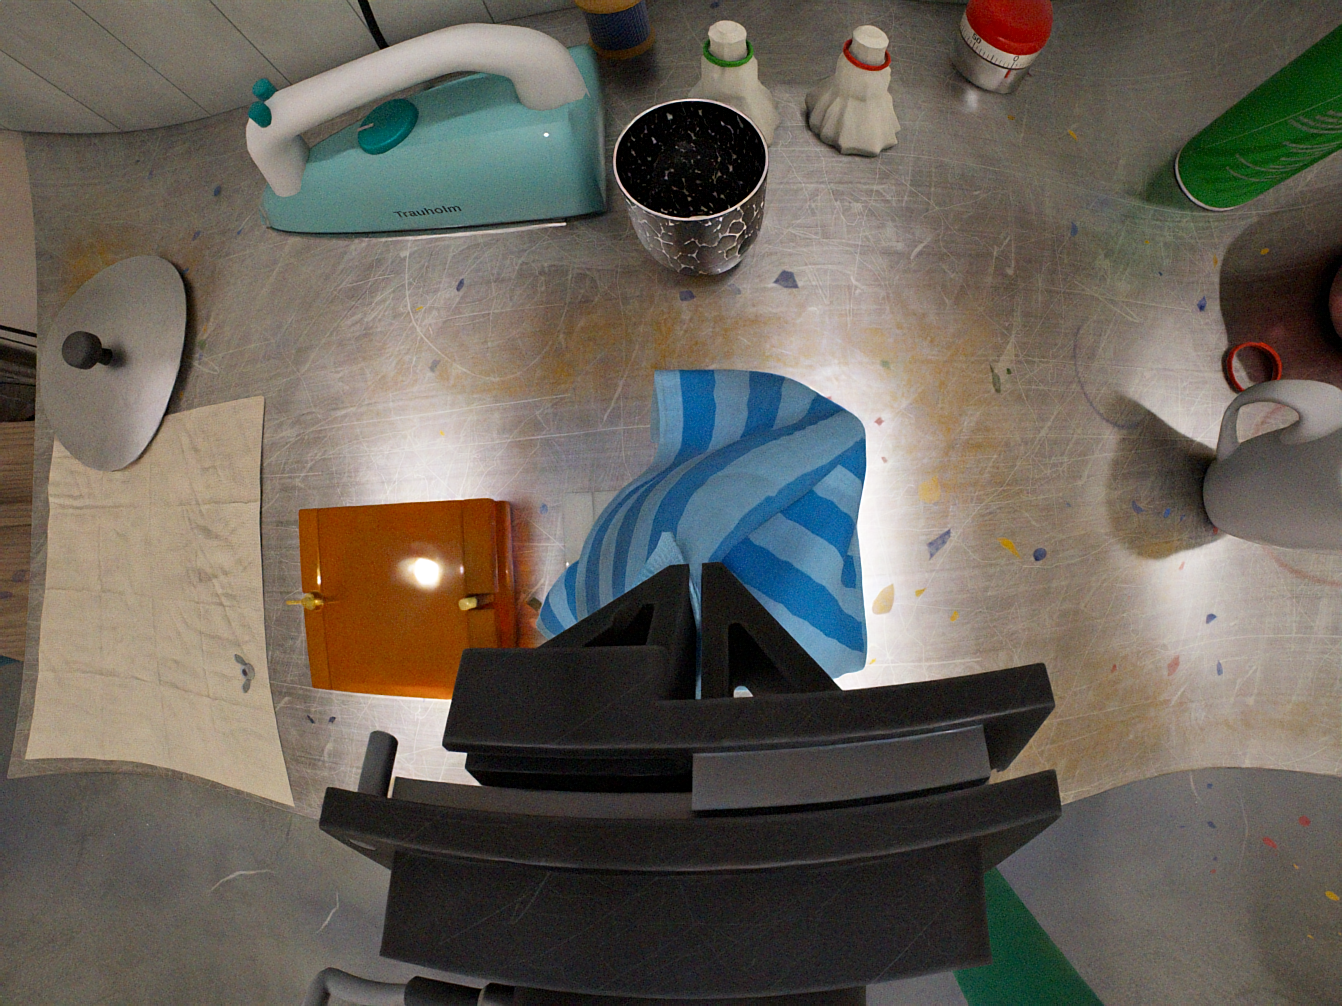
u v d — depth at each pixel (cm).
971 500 35.0
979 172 35.8
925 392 35.5
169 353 39.8
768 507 19.1
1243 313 33.3
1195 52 34.6
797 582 30.5
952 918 5.9
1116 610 33.5
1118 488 33.9
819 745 8.0
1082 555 34.0
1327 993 103.7
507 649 9.4
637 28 35.9
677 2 38.6
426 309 38.7
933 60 36.5
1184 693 32.4
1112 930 107.0
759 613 12.5
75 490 41.6
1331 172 33.3
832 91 32.6
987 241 35.6
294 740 38.1
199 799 130.8
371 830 7.3
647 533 19.0
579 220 38.0
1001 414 35.0
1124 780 32.5
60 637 41.0
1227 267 33.5
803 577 30.4
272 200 35.2
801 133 37.1
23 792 136.3
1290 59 34.0
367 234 38.8
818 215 36.7
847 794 7.4
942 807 6.8
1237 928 105.0
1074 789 33.0
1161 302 34.0
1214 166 31.7
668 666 9.3
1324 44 28.1
